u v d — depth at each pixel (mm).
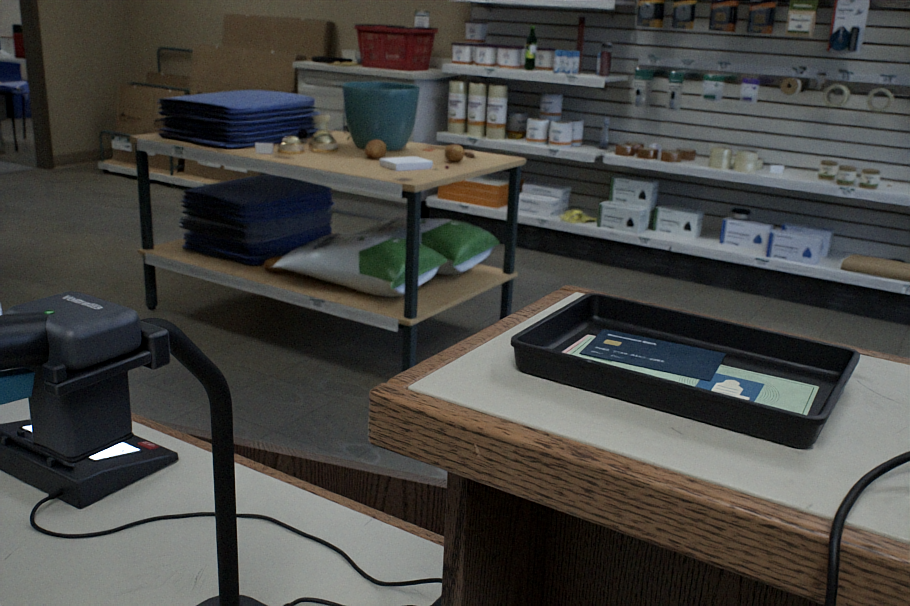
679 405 507
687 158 4556
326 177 3000
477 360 578
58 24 6252
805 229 4322
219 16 6235
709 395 492
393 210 5365
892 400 549
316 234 3747
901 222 4253
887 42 4093
